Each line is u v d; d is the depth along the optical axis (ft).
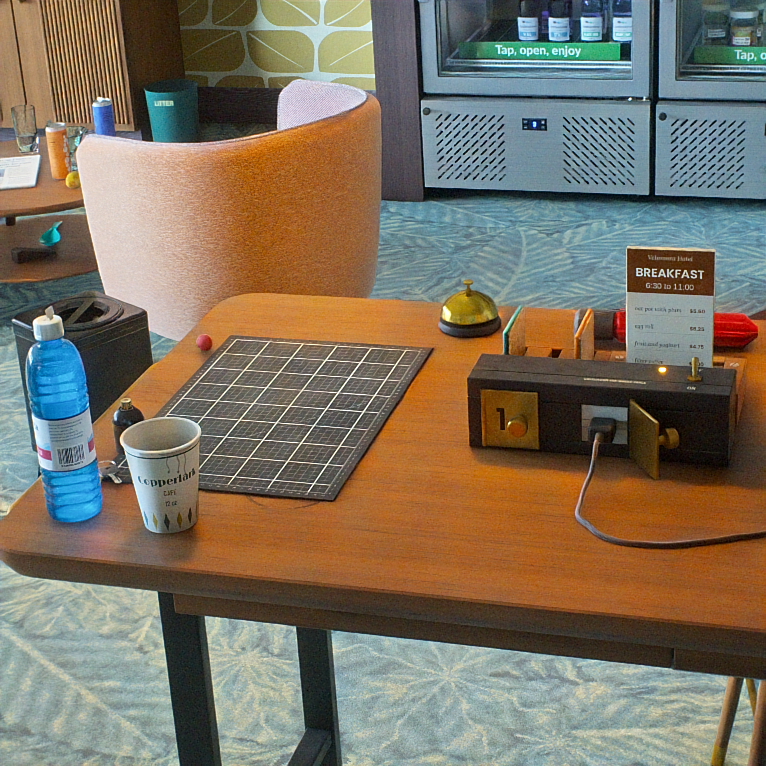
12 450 13.802
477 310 7.770
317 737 8.636
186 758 7.115
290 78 22.130
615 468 6.532
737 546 5.943
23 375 12.824
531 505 6.300
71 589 11.731
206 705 6.968
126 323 12.537
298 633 8.497
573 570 5.857
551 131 18.269
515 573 5.861
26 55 21.153
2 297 17.042
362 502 6.396
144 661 10.856
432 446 6.794
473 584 5.810
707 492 6.314
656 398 6.457
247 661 10.789
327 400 7.229
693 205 18.423
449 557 5.986
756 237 17.391
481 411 6.669
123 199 13.283
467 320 7.767
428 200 19.102
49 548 6.209
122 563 6.087
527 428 6.551
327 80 21.996
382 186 19.103
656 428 6.289
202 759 7.092
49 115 21.409
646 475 6.465
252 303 8.345
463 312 7.769
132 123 21.123
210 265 13.132
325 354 7.685
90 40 20.793
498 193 19.189
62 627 11.286
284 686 10.511
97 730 10.201
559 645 6.090
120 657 10.915
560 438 6.643
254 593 5.980
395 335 7.868
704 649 5.595
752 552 5.900
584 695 10.245
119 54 20.766
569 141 18.258
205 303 13.317
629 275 6.715
